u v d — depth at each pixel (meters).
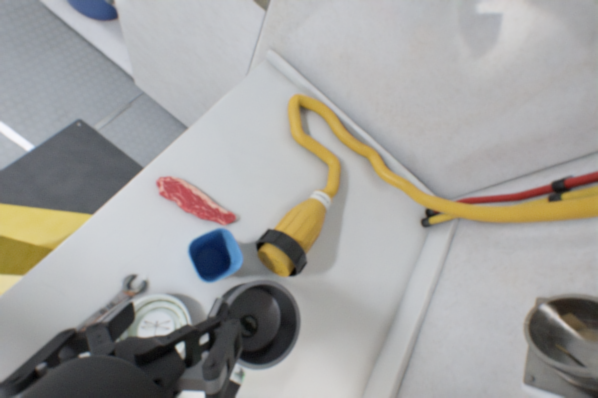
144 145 1.311
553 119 0.446
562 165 0.490
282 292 0.396
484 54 0.430
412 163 0.664
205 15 0.751
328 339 0.497
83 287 0.393
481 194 0.609
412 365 0.467
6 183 1.090
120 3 0.913
